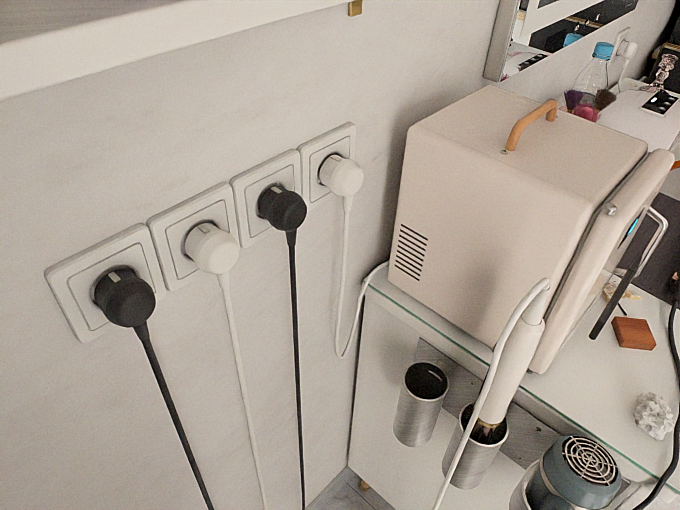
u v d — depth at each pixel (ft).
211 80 1.258
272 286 1.923
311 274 2.099
